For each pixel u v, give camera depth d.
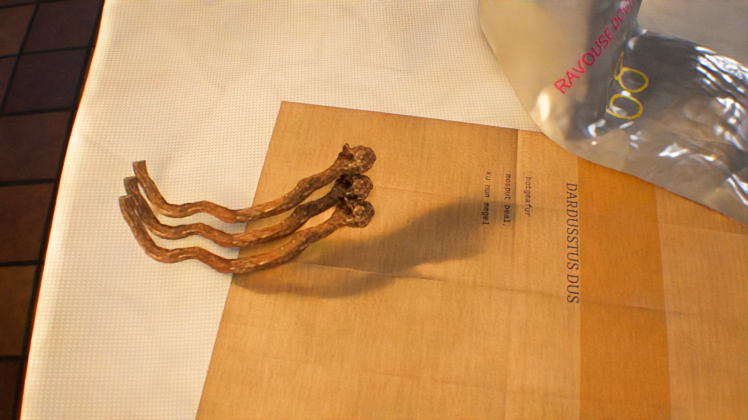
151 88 0.348
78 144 0.322
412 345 0.273
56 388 0.258
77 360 0.266
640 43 0.370
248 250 0.295
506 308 0.282
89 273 0.287
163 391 0.265
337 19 0.378
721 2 0.394
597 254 0.296
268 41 0.369
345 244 0.297
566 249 0.297
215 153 0.328
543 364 0.269
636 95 0.348
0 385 0.976
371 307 0.282
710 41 0.377
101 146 0.323
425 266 0.292
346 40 0.369
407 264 0.293
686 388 0.263
